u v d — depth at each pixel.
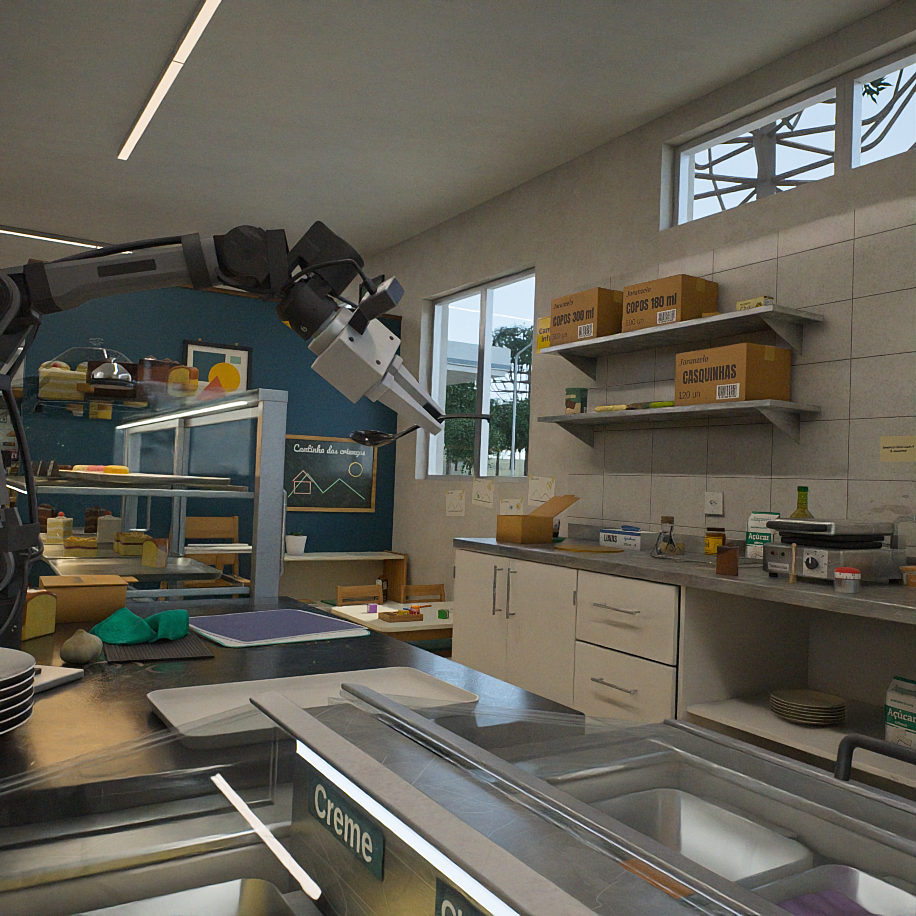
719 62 3.108
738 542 3.094
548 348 3.720
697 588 2.539
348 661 1.101
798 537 2.464
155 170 4.455
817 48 2.929
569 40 2.995
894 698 2.154
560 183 4.150
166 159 4.291
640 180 3.662
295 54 3.171
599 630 2.796
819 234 2.886
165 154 4.224
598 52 3.070
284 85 3.427
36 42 3.157
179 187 4.707
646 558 2.937
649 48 3.028
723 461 3.195
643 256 3.622
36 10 2.935
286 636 1.225
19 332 0.950
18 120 3.878
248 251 0.944
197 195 4.831
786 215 3.005
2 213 5.324
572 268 4.037
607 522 3.736
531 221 4.345
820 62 2.916
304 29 2.991
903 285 2.621
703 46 3.000
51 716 0.807
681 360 3.077
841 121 2.919
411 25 2.937
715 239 3.282
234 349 4.955
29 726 0.774
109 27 3.029
